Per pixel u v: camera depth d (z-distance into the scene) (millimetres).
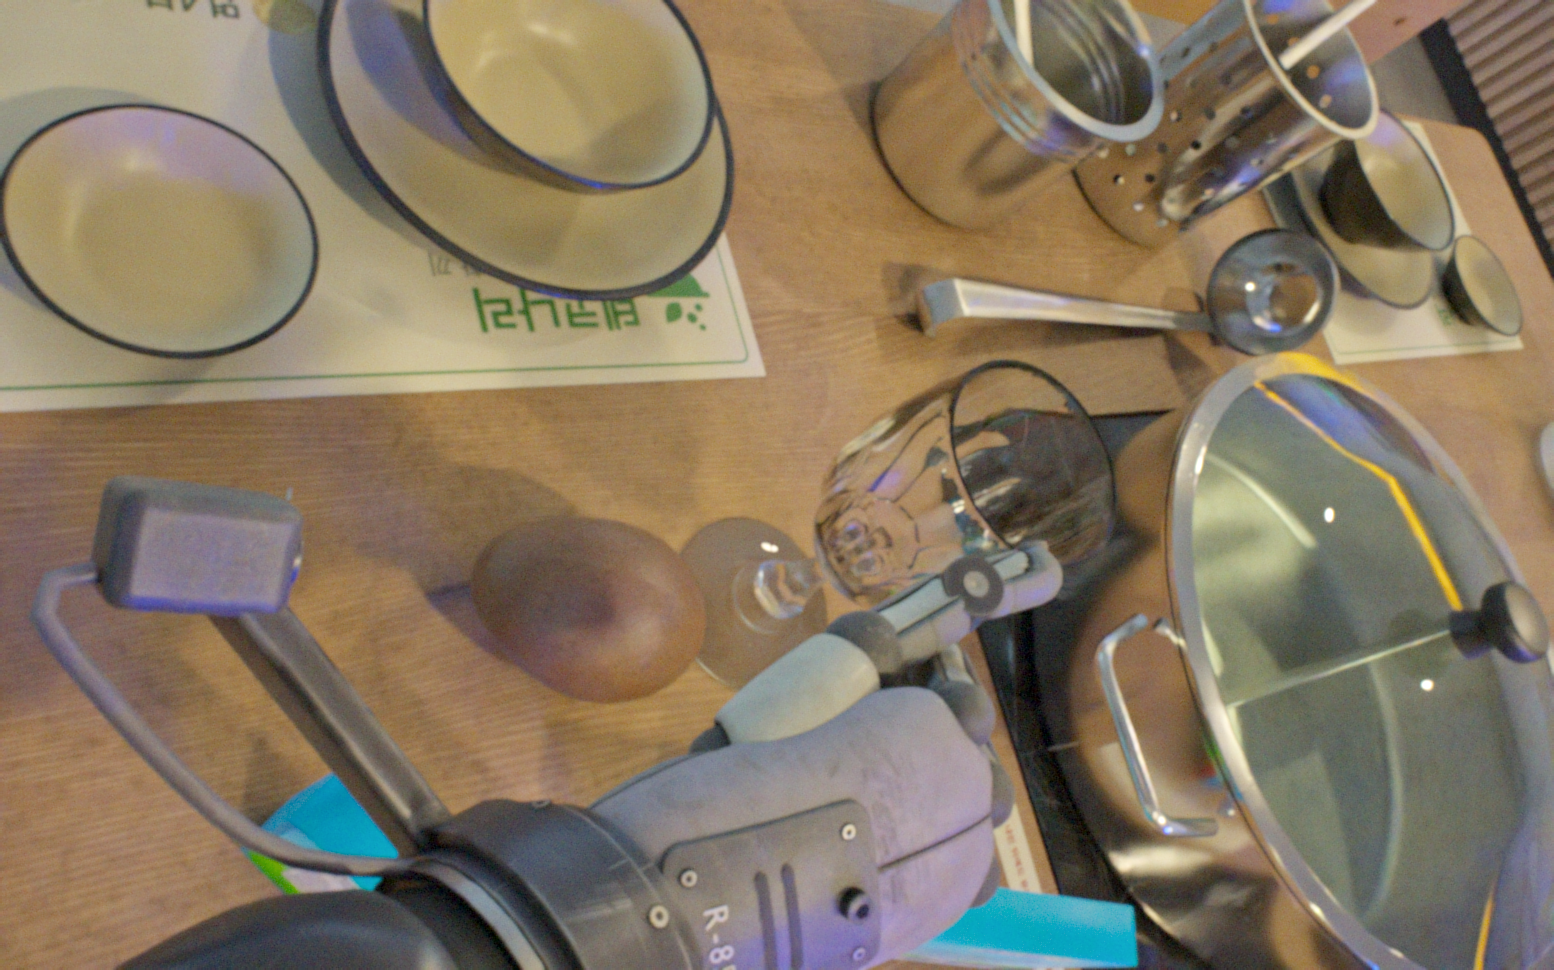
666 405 459
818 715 222
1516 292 976
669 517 441
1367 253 831
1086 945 380
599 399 443
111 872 308
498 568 354
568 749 388
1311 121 581
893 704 226
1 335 338
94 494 337
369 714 185
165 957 152
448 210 420
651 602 357
